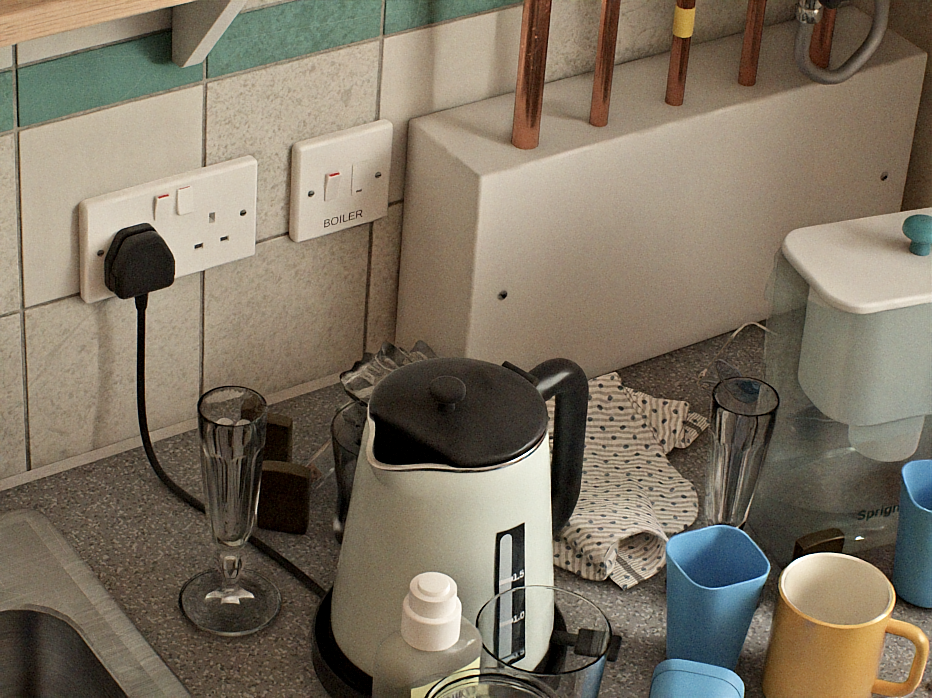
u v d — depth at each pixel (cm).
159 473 192.5
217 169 186.9
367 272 202.3
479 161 191.2
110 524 188.4
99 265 184.8
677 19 196.4
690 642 175.2
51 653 181.2
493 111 197.8
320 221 195.1
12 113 174.5
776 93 203.6
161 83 180.7
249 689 174.4
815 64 199.1
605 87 194.9
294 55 186.5
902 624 171.6
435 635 152.7
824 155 210.7
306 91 188.9
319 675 175.2
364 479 166.8
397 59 192.4
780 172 208.6
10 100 173.8
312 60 187.7
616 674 178.3
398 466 161.7
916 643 171.2
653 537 190.2
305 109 189.7
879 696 178.0
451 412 165.0
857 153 213.1
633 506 190.4
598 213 198.5
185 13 176.0
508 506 164.5
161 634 178.5
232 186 188.3
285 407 202.3
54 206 180.8
